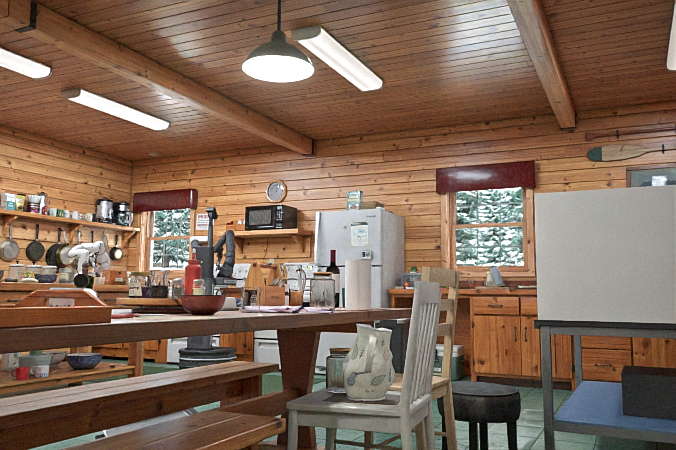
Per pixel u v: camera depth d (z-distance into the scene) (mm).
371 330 2193
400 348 4974
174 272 8477
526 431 3857
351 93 5825
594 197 3059
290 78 3205
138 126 7047
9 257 7029
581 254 3057
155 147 8046
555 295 3089
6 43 4762
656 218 2930
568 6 4063
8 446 2086
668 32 4456
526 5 3666
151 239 8713
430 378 2368
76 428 2337
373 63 5071
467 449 3383
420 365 2208
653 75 5315
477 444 2858
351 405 2106
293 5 4074
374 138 7281
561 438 3679
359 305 2853
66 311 1302
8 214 6912
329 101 6069
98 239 8243
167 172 8593
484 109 6289
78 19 4323
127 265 8718
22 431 2135
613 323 2967
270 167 7879
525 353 5726
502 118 6600
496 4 4039
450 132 6892
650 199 2950
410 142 7102
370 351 2135
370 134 7295
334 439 2682
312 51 4649
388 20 4281
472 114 6463
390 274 6508
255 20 4301
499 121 6671
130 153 8405
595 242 3035
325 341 6428
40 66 5149
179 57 4987
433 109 6300
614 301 2970
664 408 3111
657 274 2903
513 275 6433
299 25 4372
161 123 6746
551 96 5312
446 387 2837
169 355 7369
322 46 4548
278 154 7849
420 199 6976
